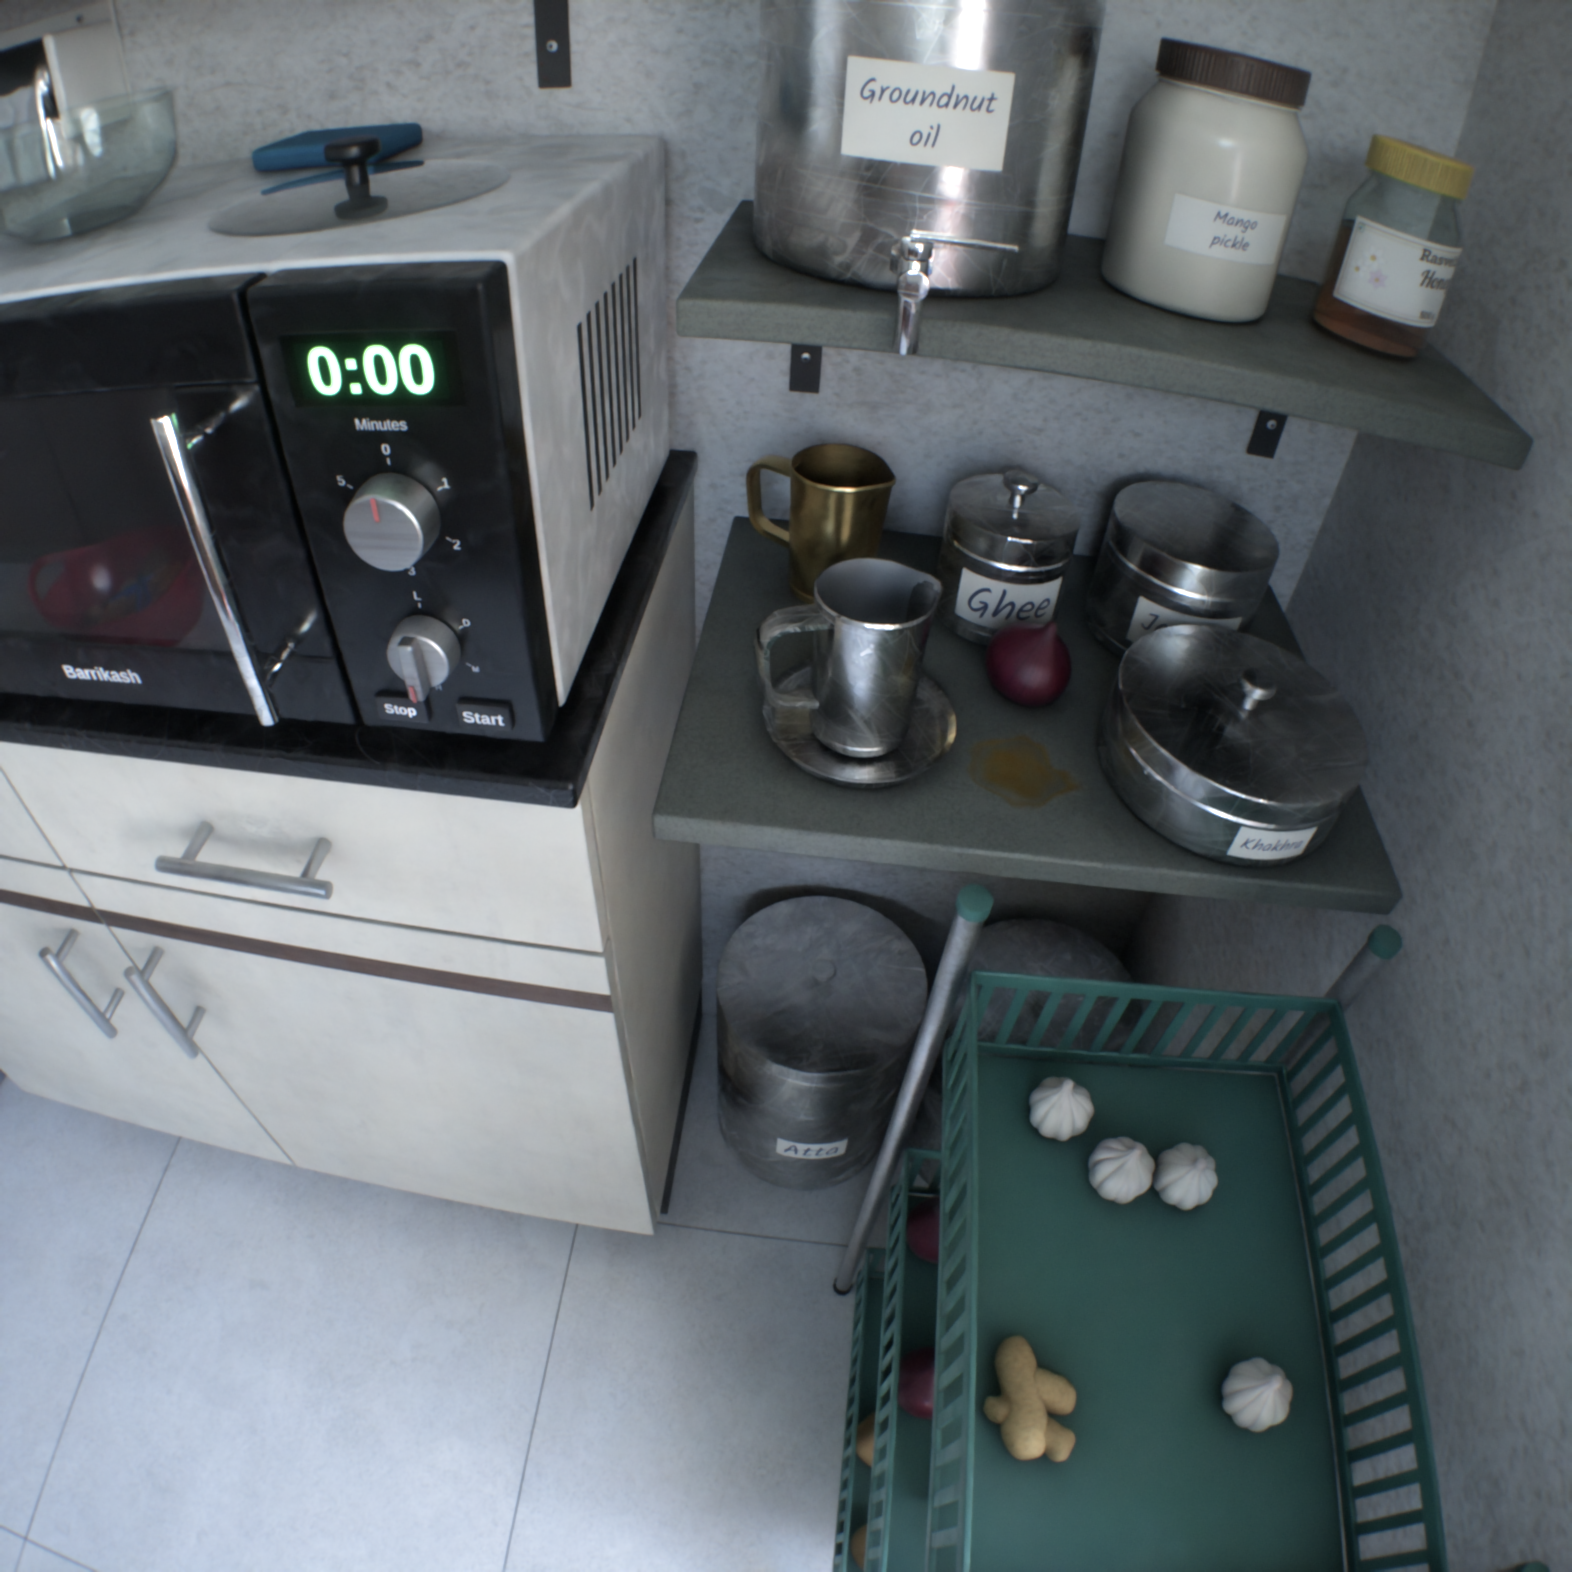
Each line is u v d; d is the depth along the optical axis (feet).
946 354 1.537
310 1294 3.547
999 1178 1.967
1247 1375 1.580
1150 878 1.879
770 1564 2.967
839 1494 2.884
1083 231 2.032
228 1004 2.647
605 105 1.940
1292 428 2.294
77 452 1.346
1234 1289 1.783
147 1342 3.308
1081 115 1.438
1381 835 2.078
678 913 3.356
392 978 2.378
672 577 2.507
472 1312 3.568
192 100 1.923
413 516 1.297
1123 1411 1.622
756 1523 3.070
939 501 2.618
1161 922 3.548
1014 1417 1.559
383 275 1.129
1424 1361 1.552
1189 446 2.386
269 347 1.181
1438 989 1.774
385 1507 3.004
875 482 2.324
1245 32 1.634
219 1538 2.826
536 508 1.463
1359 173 1.798
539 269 1.281
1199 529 2.156
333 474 1.325
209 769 1.875
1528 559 1.568
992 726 2.134
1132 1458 1.558
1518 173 1.485
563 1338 3.525
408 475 1.318
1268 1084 2.121
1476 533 1.744
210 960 2.469
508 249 1.181
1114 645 2.316
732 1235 3.864
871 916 3.691
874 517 2.243
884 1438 2.163
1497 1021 1.563
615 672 1.919
